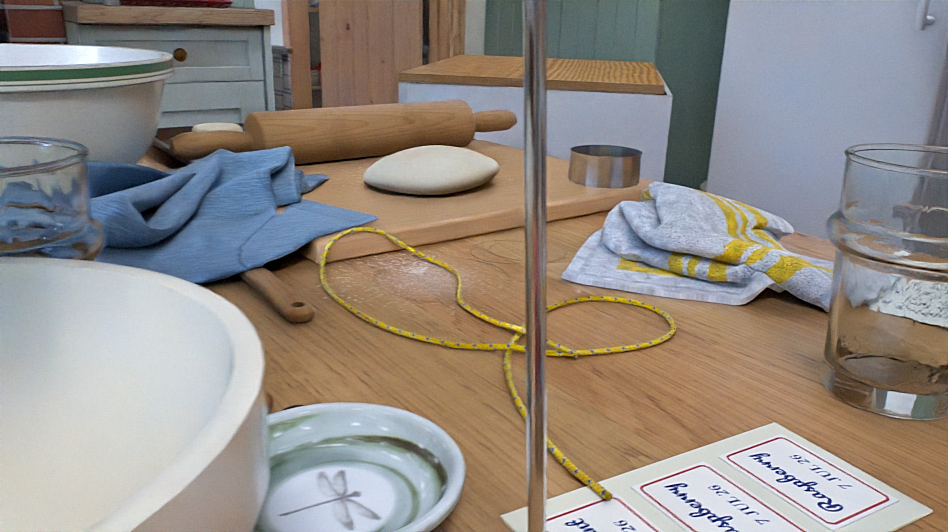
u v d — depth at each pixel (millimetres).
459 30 3136
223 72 2083
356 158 845
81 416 233
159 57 718
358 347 431
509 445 340
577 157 754
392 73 3416
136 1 1922
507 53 3111
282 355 419
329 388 385
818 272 510
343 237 569
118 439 227
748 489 312
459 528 285
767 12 2099
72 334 236
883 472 328
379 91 3523
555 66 2165
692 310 498
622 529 284
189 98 2050
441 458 295
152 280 224
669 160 2705
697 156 2789
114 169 605
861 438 354
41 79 552
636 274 550
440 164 687
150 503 126
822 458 333
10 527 233
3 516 233
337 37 3734
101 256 512
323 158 809
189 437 206
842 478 320
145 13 1895
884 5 1854
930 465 334
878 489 313
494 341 444
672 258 545
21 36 1899
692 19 2576
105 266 233
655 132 1769
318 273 546
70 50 773
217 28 2043
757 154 2196
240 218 617
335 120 803
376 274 547
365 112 829
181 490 130
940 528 294
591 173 746
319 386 387
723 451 338
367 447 315
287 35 4864
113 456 227
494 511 295
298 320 457
